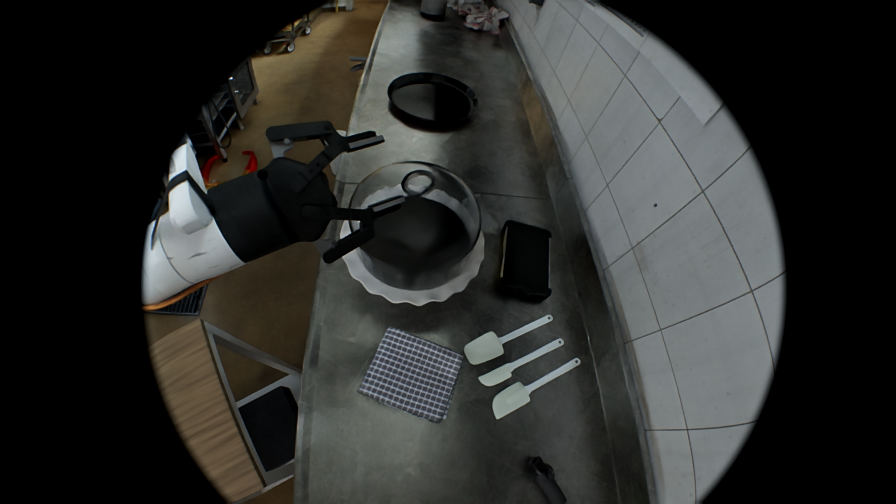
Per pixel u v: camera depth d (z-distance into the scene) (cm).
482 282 72.9
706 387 43.4
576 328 72.4
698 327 45.9
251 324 138.9
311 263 160.0
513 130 104.0
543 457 57.5
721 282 41.8
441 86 108.4
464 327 66.7
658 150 53.9
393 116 94.7
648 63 53.0
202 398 50.8
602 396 65.3
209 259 20.5
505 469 55.2
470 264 60.6
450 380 55.2
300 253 161.3
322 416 53.0
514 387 62.1
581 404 64.0
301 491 46.1
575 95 83.0
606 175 70.8
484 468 54.6
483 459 55.3
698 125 43.8
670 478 47.8
